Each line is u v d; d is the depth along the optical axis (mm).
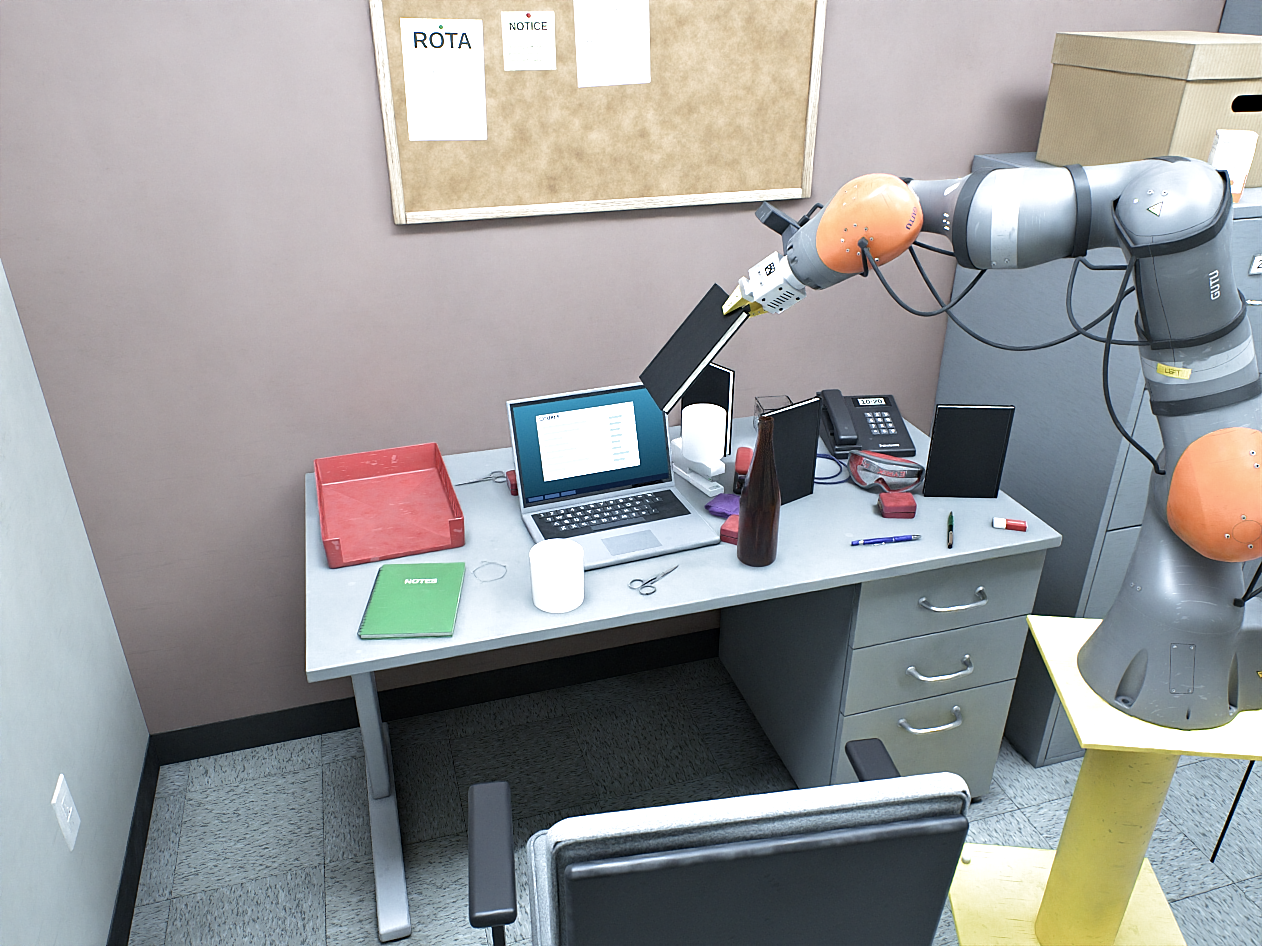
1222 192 1183
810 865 927
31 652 1614
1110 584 2077
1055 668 1605
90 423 1907
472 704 2501
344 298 1942
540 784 2258
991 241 1304
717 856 901
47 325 1804
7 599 1546
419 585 1676
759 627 2306
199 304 1867
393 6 1723
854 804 936
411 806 2198
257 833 2128
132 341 1861
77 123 1674
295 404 2011
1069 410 2021
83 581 1941
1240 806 2199
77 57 1631
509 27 1793
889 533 1856
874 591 1796
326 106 1776
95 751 1867
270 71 1724
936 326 2398
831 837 919
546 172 1933
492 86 1831
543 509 1904
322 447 2071
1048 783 2261
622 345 2170
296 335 1948
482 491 2006
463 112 1836
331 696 2366
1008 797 2223
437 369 2067
